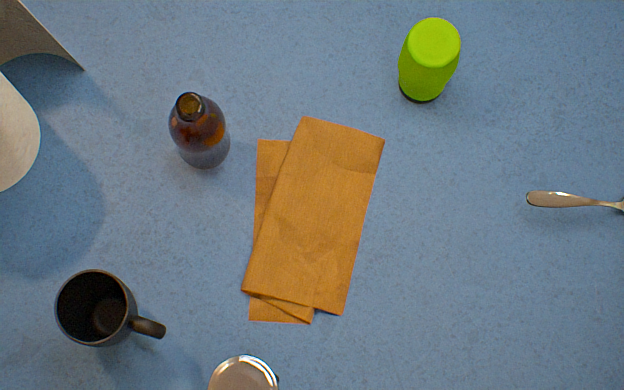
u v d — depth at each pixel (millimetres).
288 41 1233
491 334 1147
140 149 1200
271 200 1167
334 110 1212
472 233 1175
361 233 1175
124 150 1200
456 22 1239
